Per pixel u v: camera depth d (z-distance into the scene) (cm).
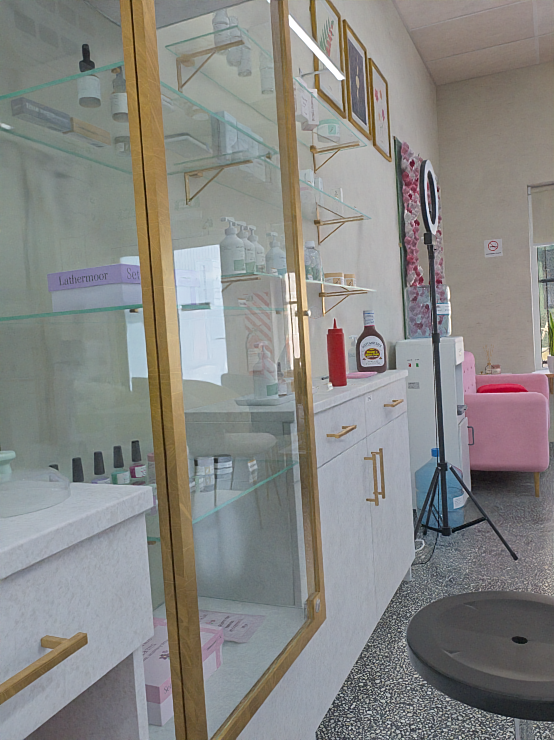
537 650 95.3
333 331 191.3
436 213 279.1
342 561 169.7
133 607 68.8
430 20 417.1
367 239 315.0
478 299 531.8
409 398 341.3
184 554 83.3
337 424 170.3
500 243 521.2
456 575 255.9
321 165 245.6
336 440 169.0
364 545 189.1
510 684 85.7
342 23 289.4
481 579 250.3
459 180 530.9
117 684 72.8
